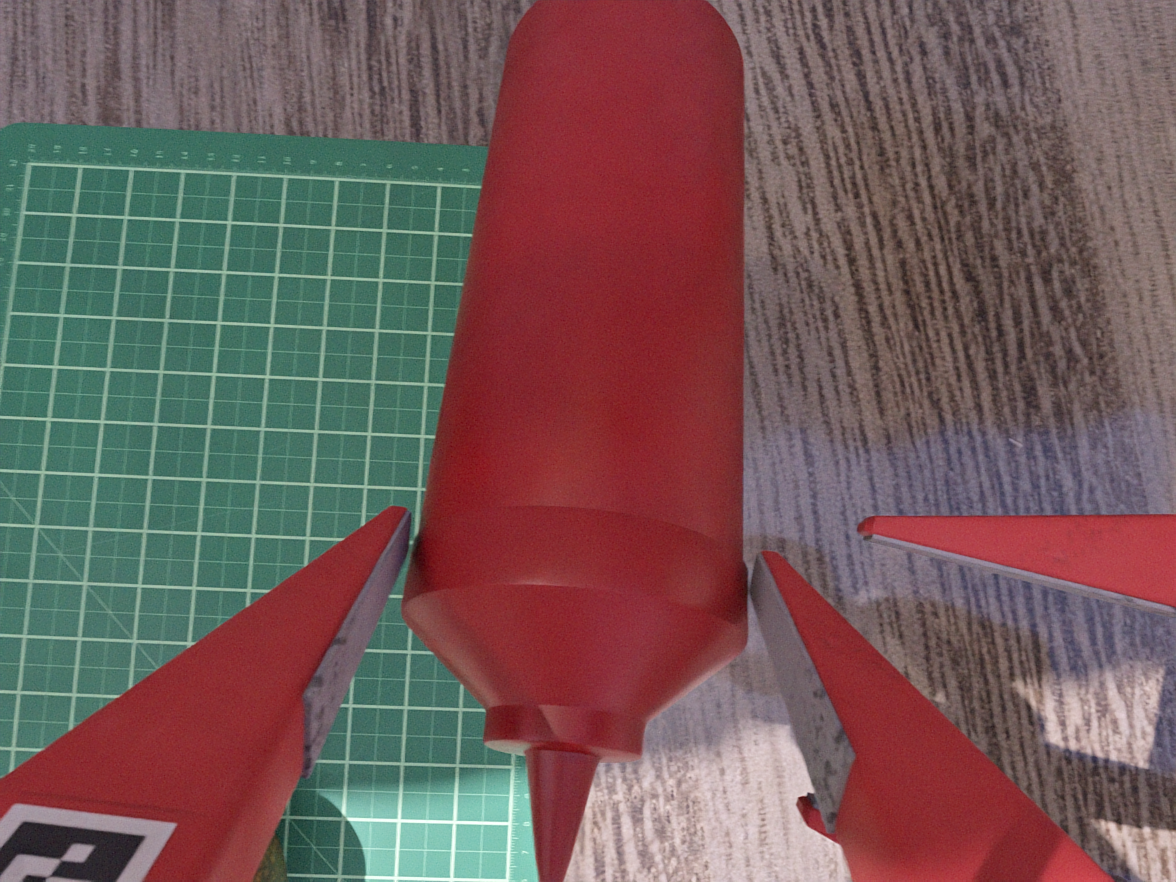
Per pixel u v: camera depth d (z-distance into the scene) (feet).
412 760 1.291
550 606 0.541
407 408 1.356
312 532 1.324
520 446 0.589
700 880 1.302
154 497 1.316
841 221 1.446
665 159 0.708
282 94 1.417
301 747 0.403
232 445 1.333
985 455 1.411
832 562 1.374
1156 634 1.391
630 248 0.659
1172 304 1.464
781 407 1.400
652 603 0.545
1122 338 1.450
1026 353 1.437
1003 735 1.356
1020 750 1.354
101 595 1.293
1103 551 0.611
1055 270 1.458
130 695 0.375
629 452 0.584
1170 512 1.418
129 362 1.339
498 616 0.554
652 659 0.568
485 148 1.416
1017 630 1.378
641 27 0.769
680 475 0.594
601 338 0.620
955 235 1.455
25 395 1.323
